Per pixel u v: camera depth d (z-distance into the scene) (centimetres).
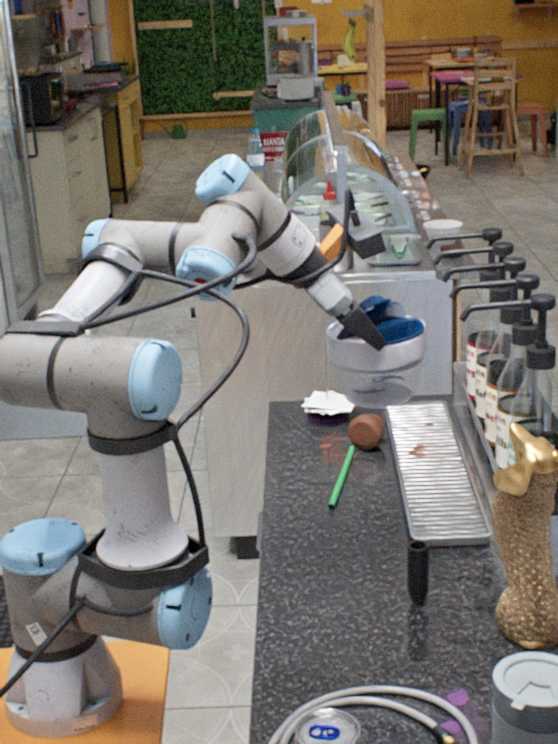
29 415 459.6
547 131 1018.9
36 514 374.7
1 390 104.4
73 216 675.1
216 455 323.1
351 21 521.3
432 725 113.4
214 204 118.9
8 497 388.2
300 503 164.3
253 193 120.1
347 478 171.5
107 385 99.6
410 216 339.0
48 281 666.3
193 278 115.0
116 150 874.7
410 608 136.0
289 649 129.1
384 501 163.5
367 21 529.0
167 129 1232.6
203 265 113.1
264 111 663.1
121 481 103.8
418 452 175.0
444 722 115.3
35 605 112.1
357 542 152.3
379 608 136.4
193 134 1233.7
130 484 103.8
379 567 145.7
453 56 1198.3
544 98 1216.5
